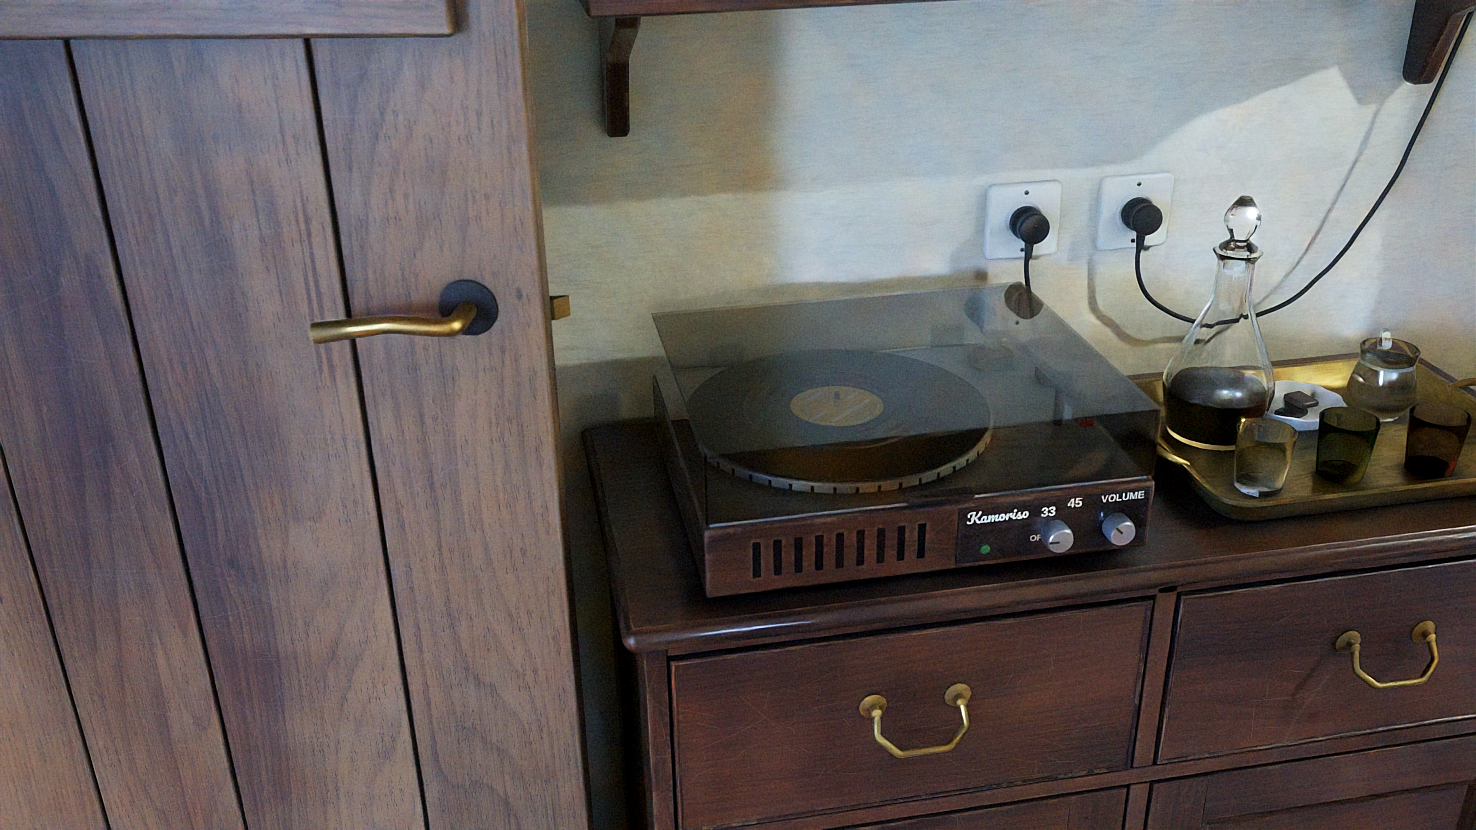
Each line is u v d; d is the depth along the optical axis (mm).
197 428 1172
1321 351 1658
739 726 1225
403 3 981
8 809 1383
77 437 1185
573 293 1449
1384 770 1404
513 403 1138
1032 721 1287
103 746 1337
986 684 1257
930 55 1410
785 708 1226
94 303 1127
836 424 1258
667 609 1173
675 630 1150
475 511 1187
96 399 1167
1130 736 1318
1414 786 1423
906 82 1418
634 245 1439
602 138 1384
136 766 1345
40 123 1062
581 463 1537
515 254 1080
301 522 1206
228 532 1216
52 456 1195
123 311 1129
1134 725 1310
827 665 1214
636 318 1475
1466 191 1599
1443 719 1387
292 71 1030
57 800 1373
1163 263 1565
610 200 1413
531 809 1331
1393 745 1396
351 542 1211
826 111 1415
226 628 1263
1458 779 1431
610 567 1246
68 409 1173
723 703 1211
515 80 1020
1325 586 1283
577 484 1547
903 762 1279
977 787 1309
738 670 1199
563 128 1373
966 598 1190
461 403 1142
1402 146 1558
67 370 1156
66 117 1059
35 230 1102
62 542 1234
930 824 1319
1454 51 1479
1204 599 1262
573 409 1507
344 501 1193
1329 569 1275
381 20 988
